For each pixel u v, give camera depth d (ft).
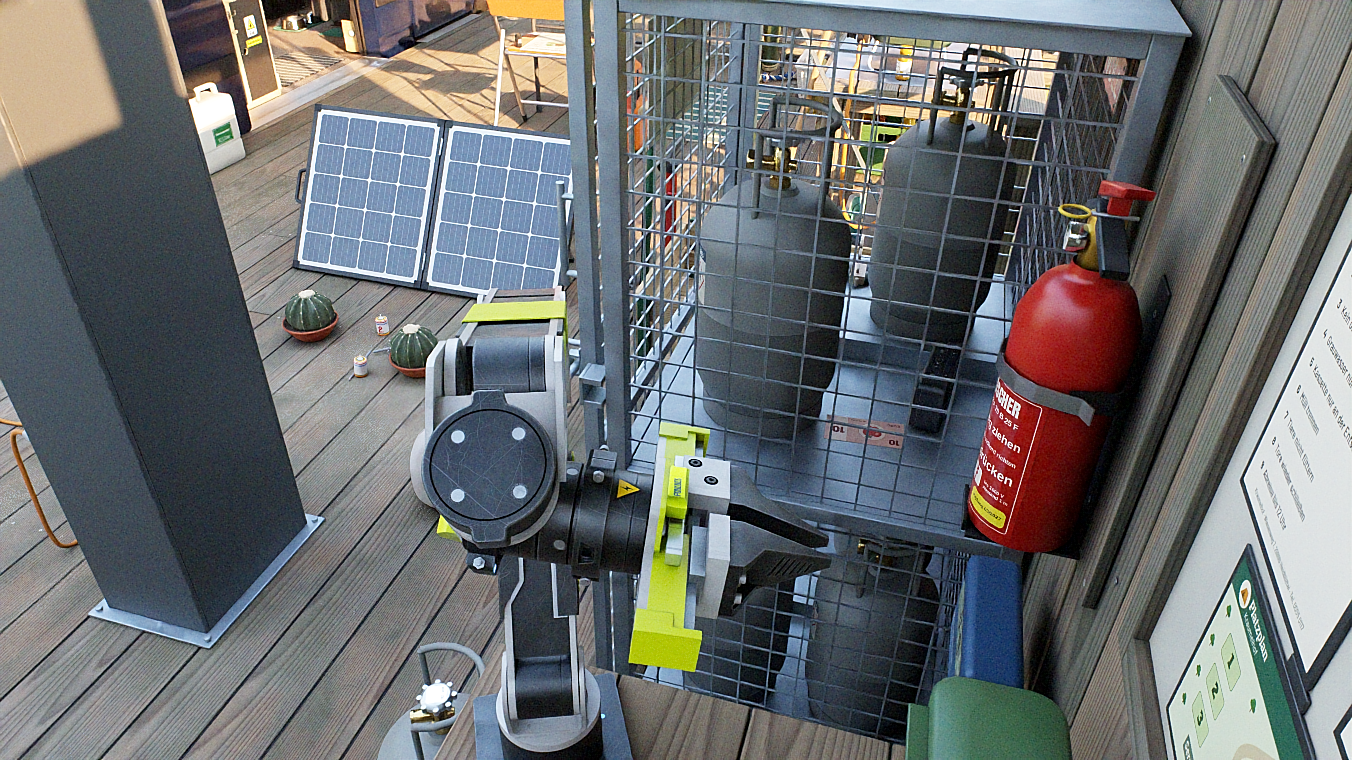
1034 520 3.036
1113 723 2.620
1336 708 1.363
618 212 3.920
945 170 5.147
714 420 5.052
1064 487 2.954
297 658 6.745
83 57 5.079
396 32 19.772
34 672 6.602
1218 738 1.735
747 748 2.964
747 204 4.405
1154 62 3.057
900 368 5.528
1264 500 1.720
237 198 13.401
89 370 5.590
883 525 4.441
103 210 5.373
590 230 4.139
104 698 6.435
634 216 4.771
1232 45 2.645
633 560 1.631
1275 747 1.507
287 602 7.179
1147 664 2.210
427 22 20.840
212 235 6.233
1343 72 1.866
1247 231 2.264
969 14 3.077
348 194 11.421
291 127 15.866
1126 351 2.690
